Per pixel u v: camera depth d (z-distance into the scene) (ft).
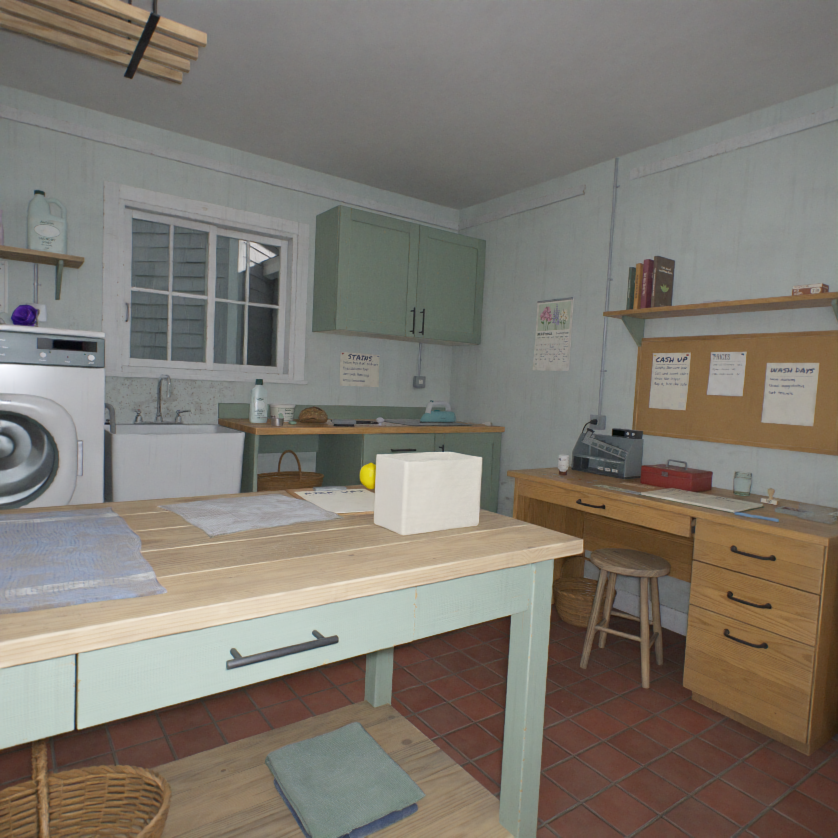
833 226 7.730
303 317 11.920
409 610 3.340
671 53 7.202
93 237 9.698
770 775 5.975
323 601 2.845
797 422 8.016
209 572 2.945
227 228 11.164
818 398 7.823
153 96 8.988
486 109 8.886
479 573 3.439
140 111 9.530
